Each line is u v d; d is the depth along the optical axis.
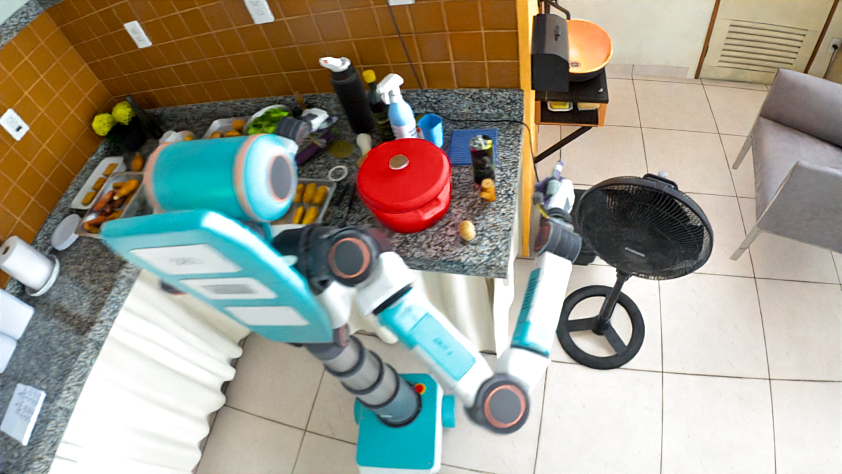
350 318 1.888
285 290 0.650
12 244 1.238
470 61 1.251
